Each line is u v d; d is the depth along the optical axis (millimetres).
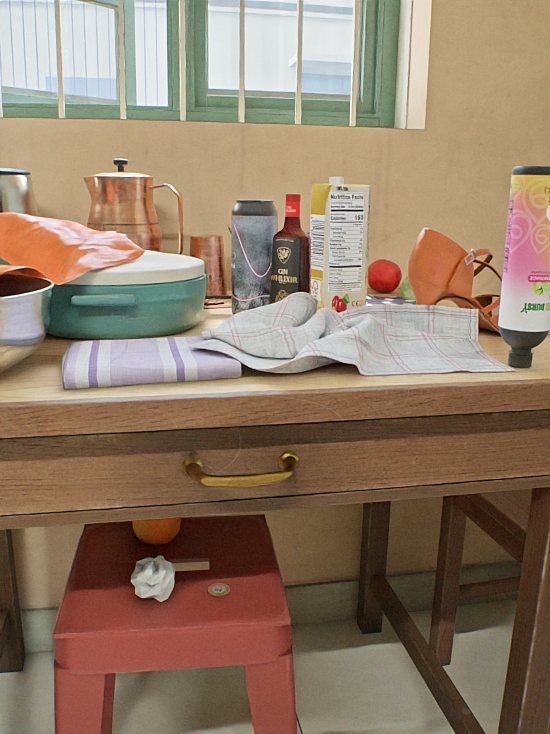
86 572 862
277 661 778
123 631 748
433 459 703
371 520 1378
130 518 655
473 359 745
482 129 1285
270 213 924
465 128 1278
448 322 843
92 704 759
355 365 720
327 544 1451
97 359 658
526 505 1088
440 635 1325
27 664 1334
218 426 613
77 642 740
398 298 1173
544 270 676
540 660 803
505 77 1268
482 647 1407
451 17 1220
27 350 650
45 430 583
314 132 1225
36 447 617
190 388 628
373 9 1355
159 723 1191
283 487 677
